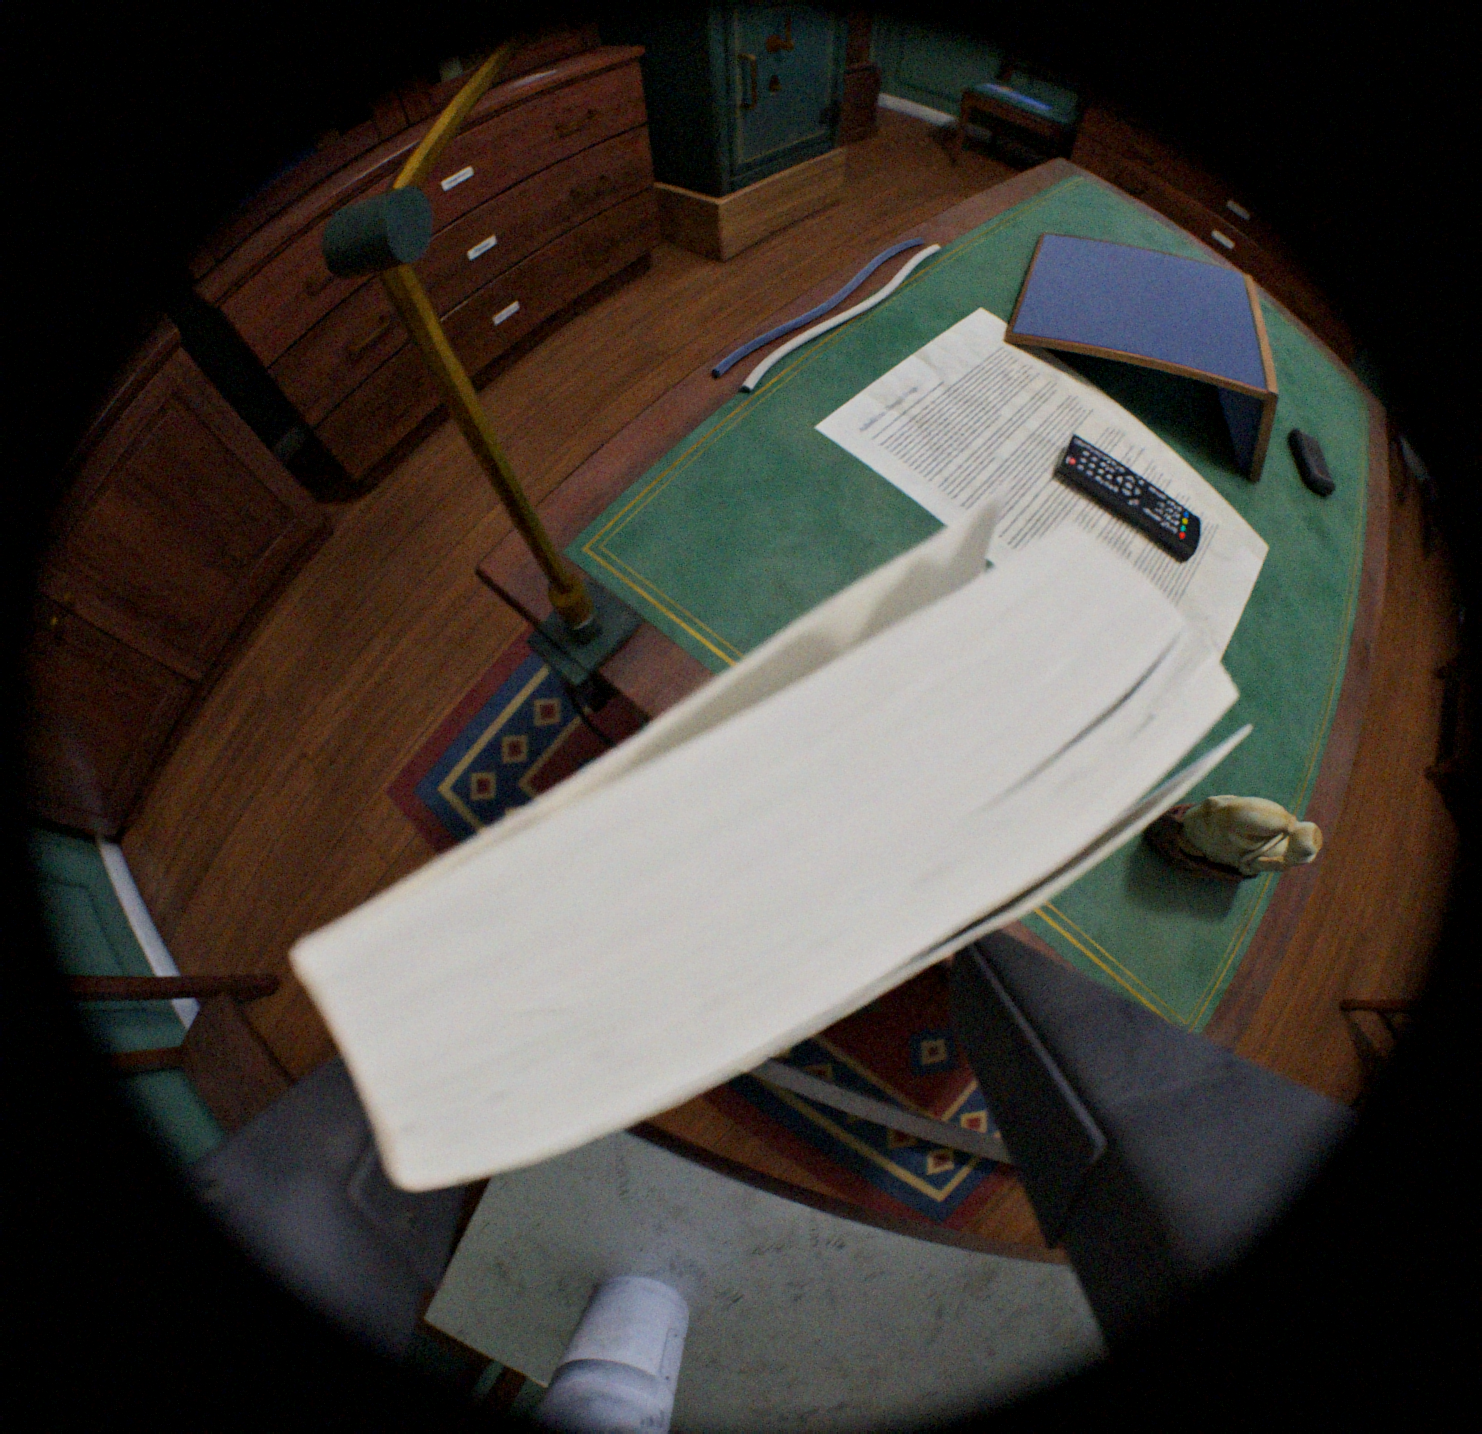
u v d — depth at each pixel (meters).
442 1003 0.053
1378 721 1.249
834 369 0.577
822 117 1.337
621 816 0.062
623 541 0.528
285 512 1.199
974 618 0.074
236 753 1.275
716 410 0.564
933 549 0.082
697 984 0.055
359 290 0.949
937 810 0.063
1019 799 0.064
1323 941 1.106
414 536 1.405
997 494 0.087
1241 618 0.508
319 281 0.846
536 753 1.261
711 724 0.075
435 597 1.359
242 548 1.138
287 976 1.141
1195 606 0.510
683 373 1.510
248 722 1.294
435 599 1.358
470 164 0.885
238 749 1.277
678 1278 0.422
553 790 1.243
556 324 1.549
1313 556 0.530
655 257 1.661
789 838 0.062
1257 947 0.429
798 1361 0.390
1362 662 0.497
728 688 0.072
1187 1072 0.054
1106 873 0.453
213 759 1.272
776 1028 0.053
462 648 1.326
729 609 0.511
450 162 0.845
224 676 1.328
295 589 1.383
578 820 0.062
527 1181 0.448
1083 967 0.435
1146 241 0.687
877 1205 1.022
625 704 0.499
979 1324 0.393
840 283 0.617
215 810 1.238
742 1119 1.080
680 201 1.477
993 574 0.078
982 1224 0.996
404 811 1.237
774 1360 0.391
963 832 0.062
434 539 1.400
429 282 1.079
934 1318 0.400
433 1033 0.051
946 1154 1.045
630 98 0.991
